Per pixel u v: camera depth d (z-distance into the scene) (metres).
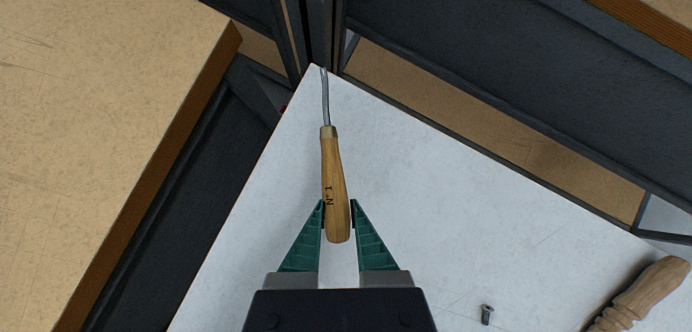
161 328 0.599
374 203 0.265
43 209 0.247
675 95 0.390
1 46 0.253
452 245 0.268
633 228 0.929
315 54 0.401
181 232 0.457
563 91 0.487
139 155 0.255
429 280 0.264
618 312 0.257
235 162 0.537
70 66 0.255
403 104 0.913
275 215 0.259
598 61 0.399
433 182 0.270
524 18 0.393
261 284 0.255
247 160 0.600
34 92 0.252
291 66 0.702
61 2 0.258
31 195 0.247
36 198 0.247
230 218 0.256
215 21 0.266
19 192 0.246
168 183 0.319
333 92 0.269
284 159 0.263
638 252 0.279
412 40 0.558
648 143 0.505
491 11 0.408
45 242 0.245
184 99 0.261
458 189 0.271
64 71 0.255
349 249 0.261
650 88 0.399
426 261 0.265
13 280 0.242
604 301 0.274
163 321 0.589
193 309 0.250
